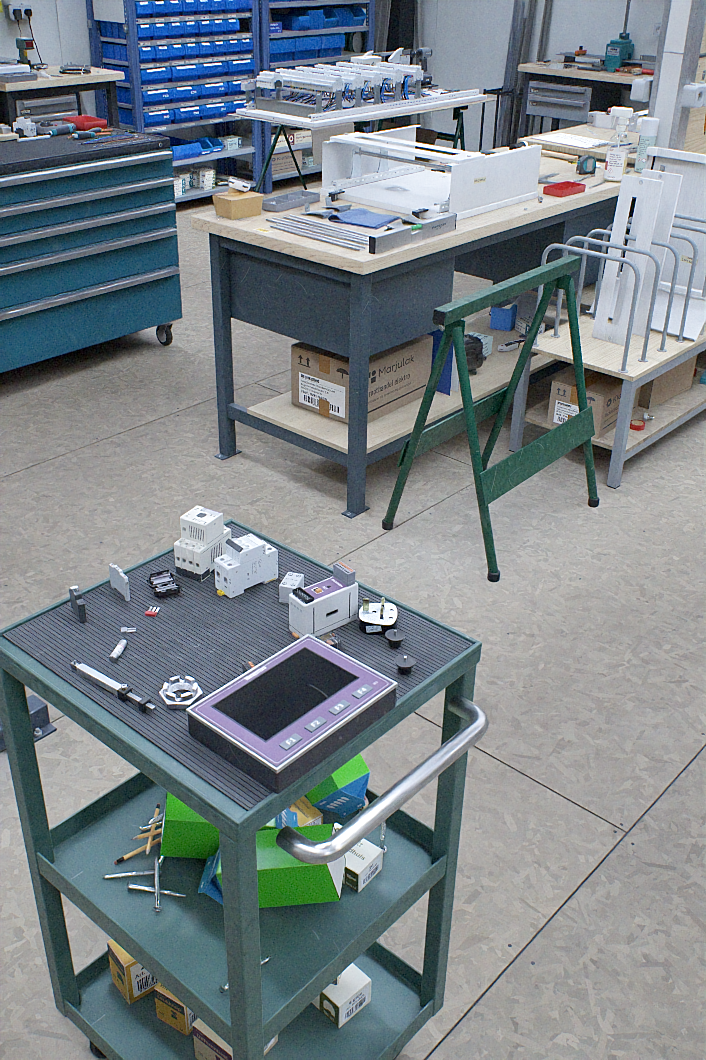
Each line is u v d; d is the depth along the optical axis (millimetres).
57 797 2352
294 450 3909
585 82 7154
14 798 2347
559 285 3327
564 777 2440
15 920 2063
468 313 2923
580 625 2970
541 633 2933
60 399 4275
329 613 1405
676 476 3787
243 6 6787
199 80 6740
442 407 3710
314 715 1205
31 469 3733
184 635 1399
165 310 4679
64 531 3364
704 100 4034
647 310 3777
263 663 1288
